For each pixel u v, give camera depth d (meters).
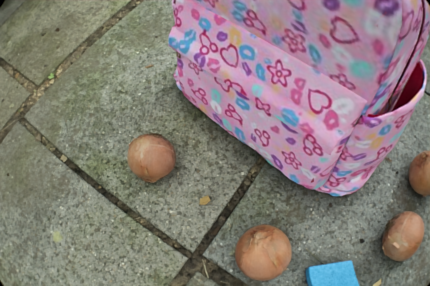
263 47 0.332
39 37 0.728
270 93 0.357
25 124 0.594
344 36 0.244
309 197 0.477
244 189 0.497
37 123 0.585
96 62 0.652
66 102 0.604
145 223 0.480
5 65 0.702
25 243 0.463
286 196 0.481
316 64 0.298
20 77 0.667
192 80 0.459
